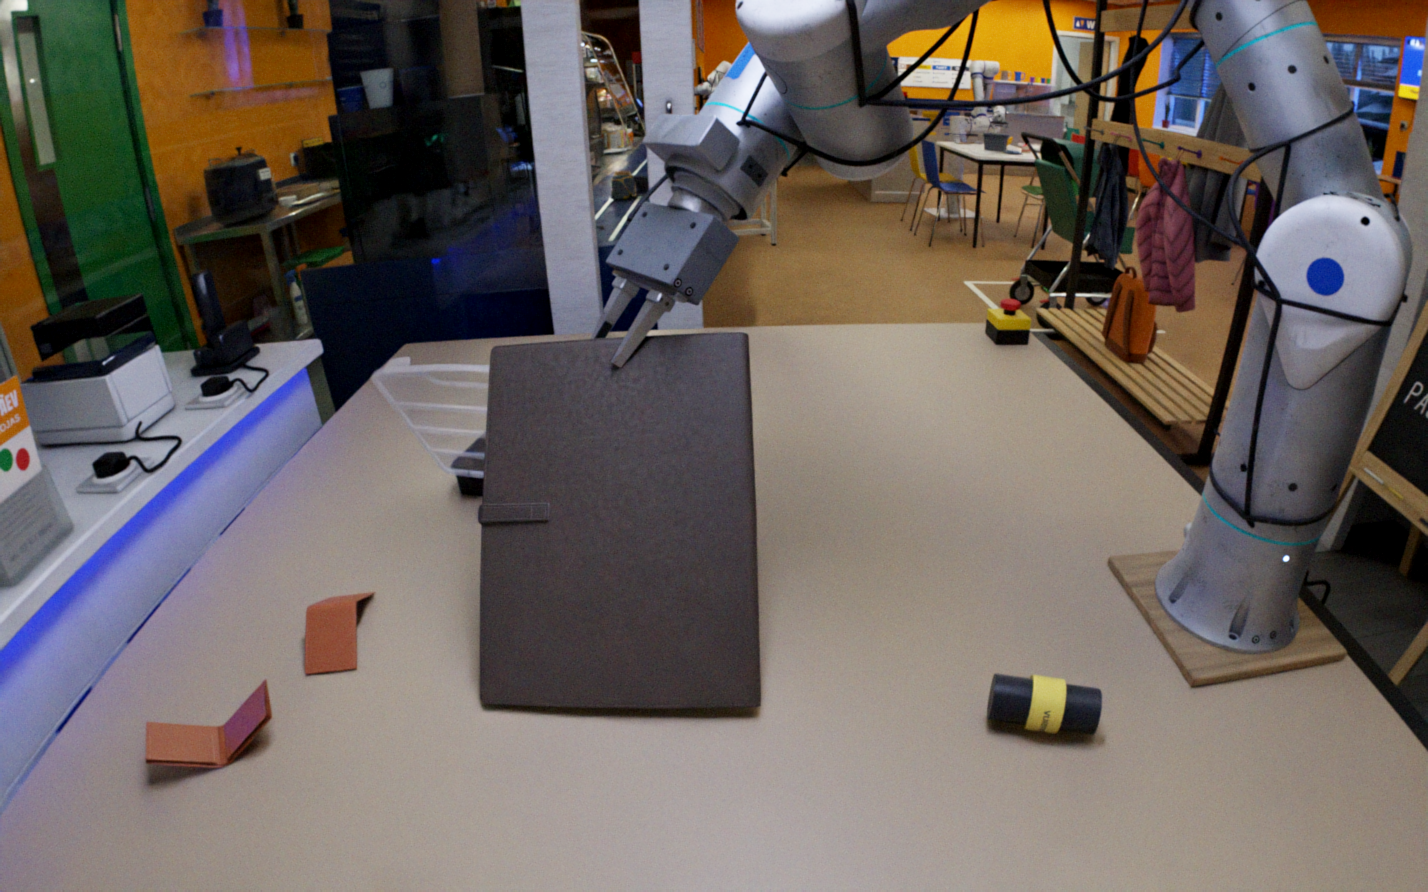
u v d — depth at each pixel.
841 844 0.491
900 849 0.485
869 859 0.479
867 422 1.091
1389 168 4.961
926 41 9.355
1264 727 0.546
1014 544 0.811
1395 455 1.527
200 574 0.768
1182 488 0.902
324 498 0.923
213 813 0.486
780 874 0.471
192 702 0.590
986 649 0.665
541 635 0.615
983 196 7.954
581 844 0.493
